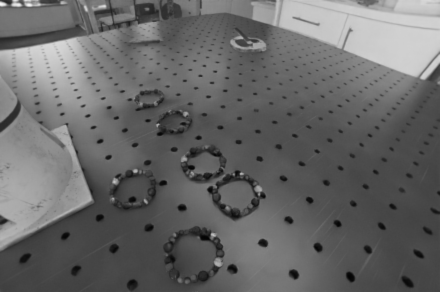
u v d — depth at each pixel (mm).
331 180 319
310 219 271
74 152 331
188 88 506
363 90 558
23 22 3481
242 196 296
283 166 338
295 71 612
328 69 649
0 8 3252
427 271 220
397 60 797
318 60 711
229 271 235
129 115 423
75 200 266
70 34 3594
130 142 366
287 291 208
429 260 229
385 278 214
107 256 227
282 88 526
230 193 299
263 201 291
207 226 263
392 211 278
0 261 214
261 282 215
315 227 263
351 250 239
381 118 457
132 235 249
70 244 233
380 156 362
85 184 286
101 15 4413
